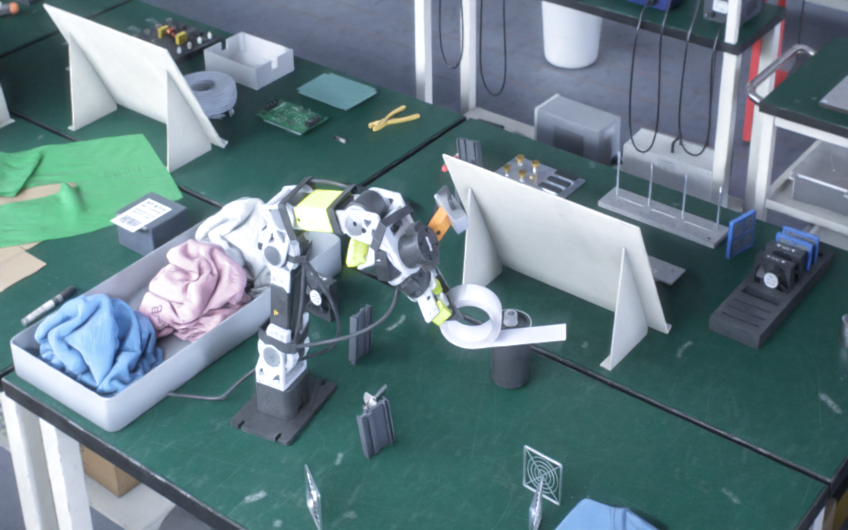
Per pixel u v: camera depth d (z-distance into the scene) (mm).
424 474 2374
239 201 2835
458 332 2380
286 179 3248
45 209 3138
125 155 3356
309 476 2251
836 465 2376
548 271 2784
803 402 2521
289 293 2365
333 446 2439
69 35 3377
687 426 2470
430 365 2633
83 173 3277
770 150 3673
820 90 3670
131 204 3005
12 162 3317
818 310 2765
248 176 3263
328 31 6022
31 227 3073
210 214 3118
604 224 2492
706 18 3922
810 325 2722
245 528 2273
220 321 2678
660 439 2441
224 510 2307
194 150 3331
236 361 2654
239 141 3412
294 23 6102
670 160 4227
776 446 2420
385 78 5614
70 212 3117
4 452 3700
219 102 3504
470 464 2393
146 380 2503
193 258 2697
